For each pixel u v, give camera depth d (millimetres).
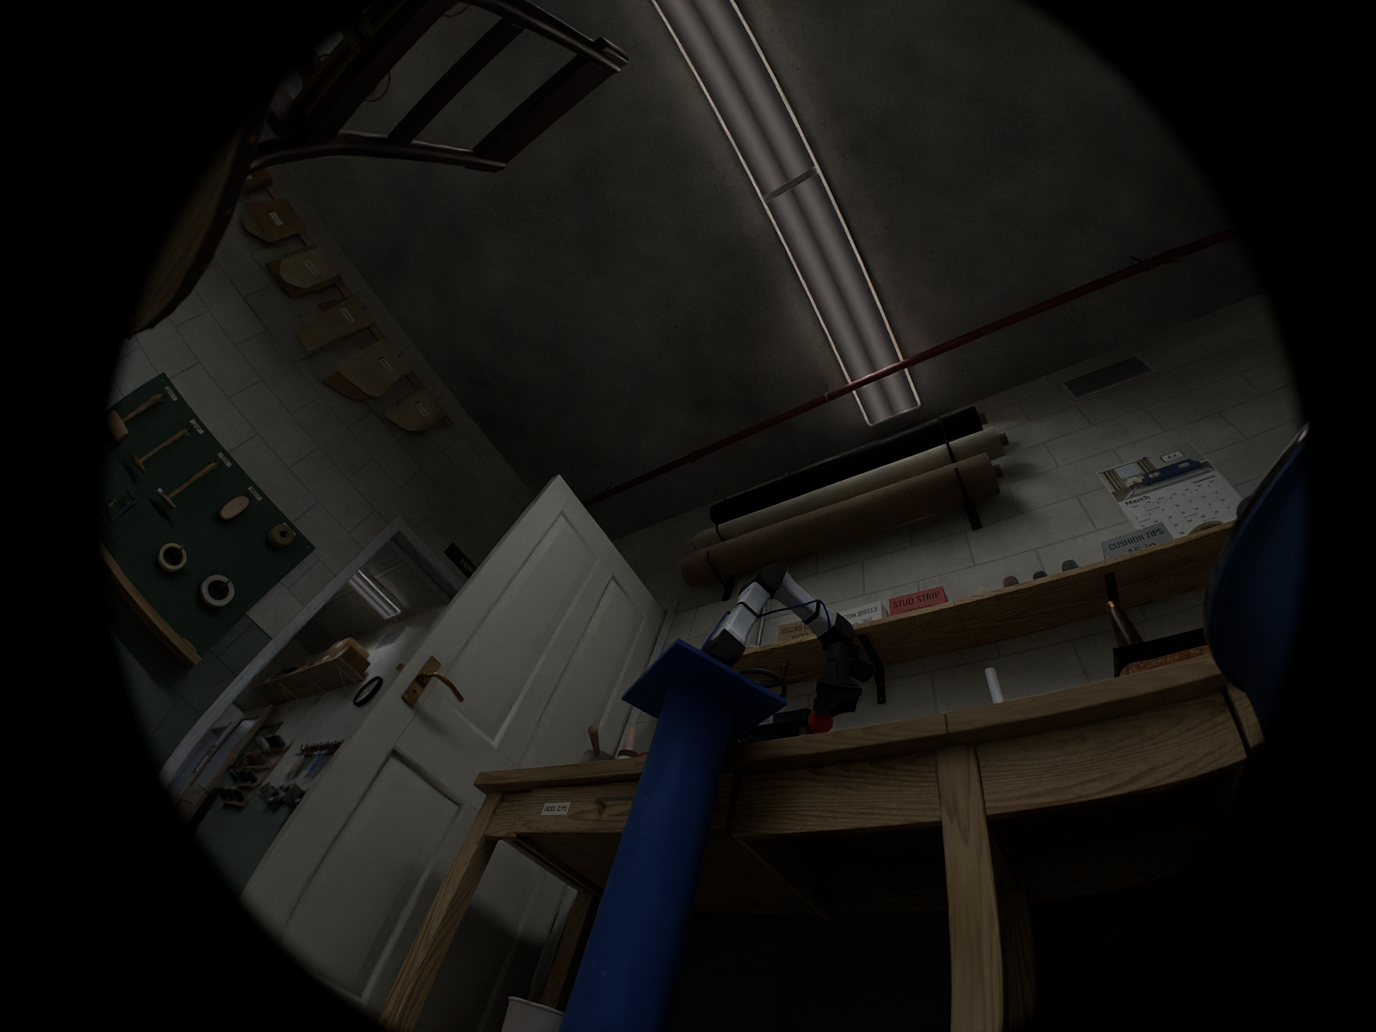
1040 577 1465
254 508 2079
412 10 542
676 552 3066
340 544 2392
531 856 1335
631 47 2044
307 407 2434
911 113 1991
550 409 3196
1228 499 1400
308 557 2243
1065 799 667
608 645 2176
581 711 1935
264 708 4746
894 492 2063
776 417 2733
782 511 2459
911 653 1622
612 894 682
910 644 1601
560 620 1998
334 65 642
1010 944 858
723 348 2755
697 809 784
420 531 2795
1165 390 1921
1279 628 333
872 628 1595
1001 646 1505
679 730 876
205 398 2015
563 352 2958
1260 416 1535
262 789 3295
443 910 1072
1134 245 2054
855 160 2141
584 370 2997
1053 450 2035
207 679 1744
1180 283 2081
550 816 1138
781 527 2292
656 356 2858
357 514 2512
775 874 974
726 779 985
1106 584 1323
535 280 2746
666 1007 591
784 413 2713
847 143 2110
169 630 1584
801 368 2730
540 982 1356
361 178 2578
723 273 2538
